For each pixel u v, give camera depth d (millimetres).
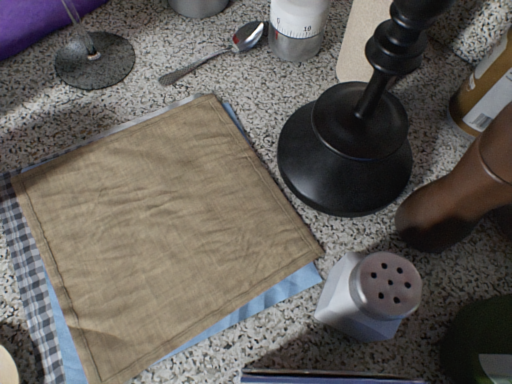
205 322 287
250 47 408
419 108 391
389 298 210
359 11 323
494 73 311
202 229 318
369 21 318
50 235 312
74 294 292
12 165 343
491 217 340
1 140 354
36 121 365
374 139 287
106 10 434
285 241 317
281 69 407
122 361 273
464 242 328
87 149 348
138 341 279
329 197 320
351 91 304
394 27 217
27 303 291
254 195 335
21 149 351
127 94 384
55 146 354
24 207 321
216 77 399
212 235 316
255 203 331
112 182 335
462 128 362
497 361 221
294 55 401
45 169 337
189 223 320
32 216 318
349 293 229
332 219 333
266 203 332
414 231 303
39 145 354
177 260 306
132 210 323
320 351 285
